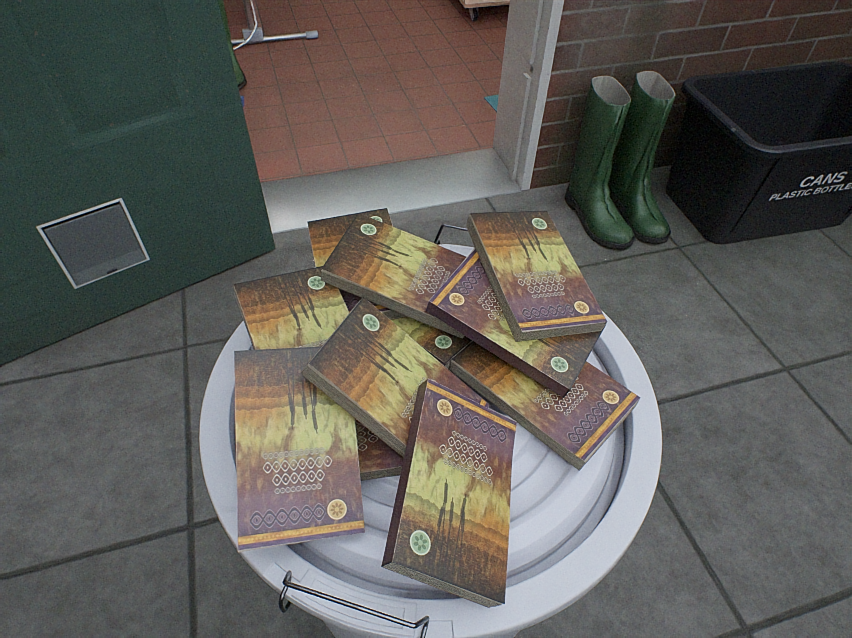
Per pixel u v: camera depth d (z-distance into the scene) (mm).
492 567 486
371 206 1742
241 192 1424
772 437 1248
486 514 511
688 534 1103
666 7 1507
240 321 1434
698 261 1617
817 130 1798
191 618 988
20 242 1182
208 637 970
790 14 1635
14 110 1037
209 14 1133
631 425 621
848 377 1360
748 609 1017
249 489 504
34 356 1349
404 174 1856
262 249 1575
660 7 1502
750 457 1215
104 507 1114
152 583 1024
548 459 589
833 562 1075
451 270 686
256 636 972
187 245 1425
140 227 1320
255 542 489
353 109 2130
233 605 1003
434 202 1764
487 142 2001
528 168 1762
